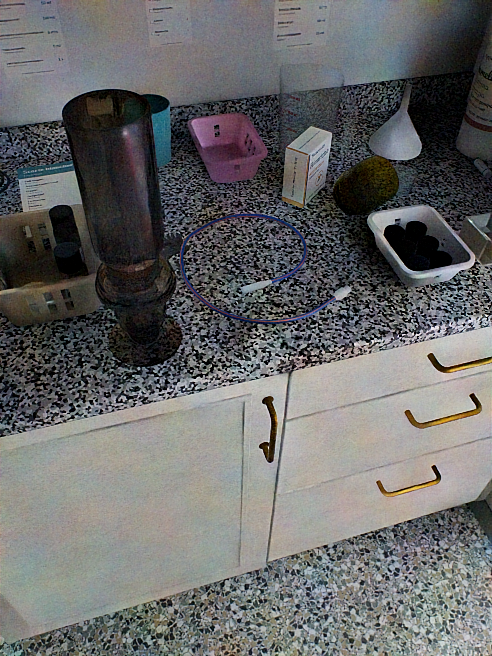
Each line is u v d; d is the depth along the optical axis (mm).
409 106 1192
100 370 712
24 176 998
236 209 945
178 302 796
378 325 772
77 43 938
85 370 712
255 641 1314
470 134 1039
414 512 1379
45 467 789
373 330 766
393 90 1153
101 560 1064
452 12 1087
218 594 1382
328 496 1153
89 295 744
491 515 1450
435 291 819
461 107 1202
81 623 1333
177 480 924
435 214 870
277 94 1099
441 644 1315
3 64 928
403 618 1352
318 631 1330
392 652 1303
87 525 948
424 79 1156
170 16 948
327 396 867
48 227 818
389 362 848
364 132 1124
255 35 1012
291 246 882
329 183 1001
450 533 1494
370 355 819
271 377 788
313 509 1180
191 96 1060
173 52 993
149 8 930
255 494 1047
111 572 1118
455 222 931
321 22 1027
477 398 995
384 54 1110
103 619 1340
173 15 948
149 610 1355
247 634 1323
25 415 666
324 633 1327
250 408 822
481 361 852
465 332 848
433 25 1095
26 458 761
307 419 901
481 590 1398
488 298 811
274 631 1329
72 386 695
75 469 814
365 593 1389
